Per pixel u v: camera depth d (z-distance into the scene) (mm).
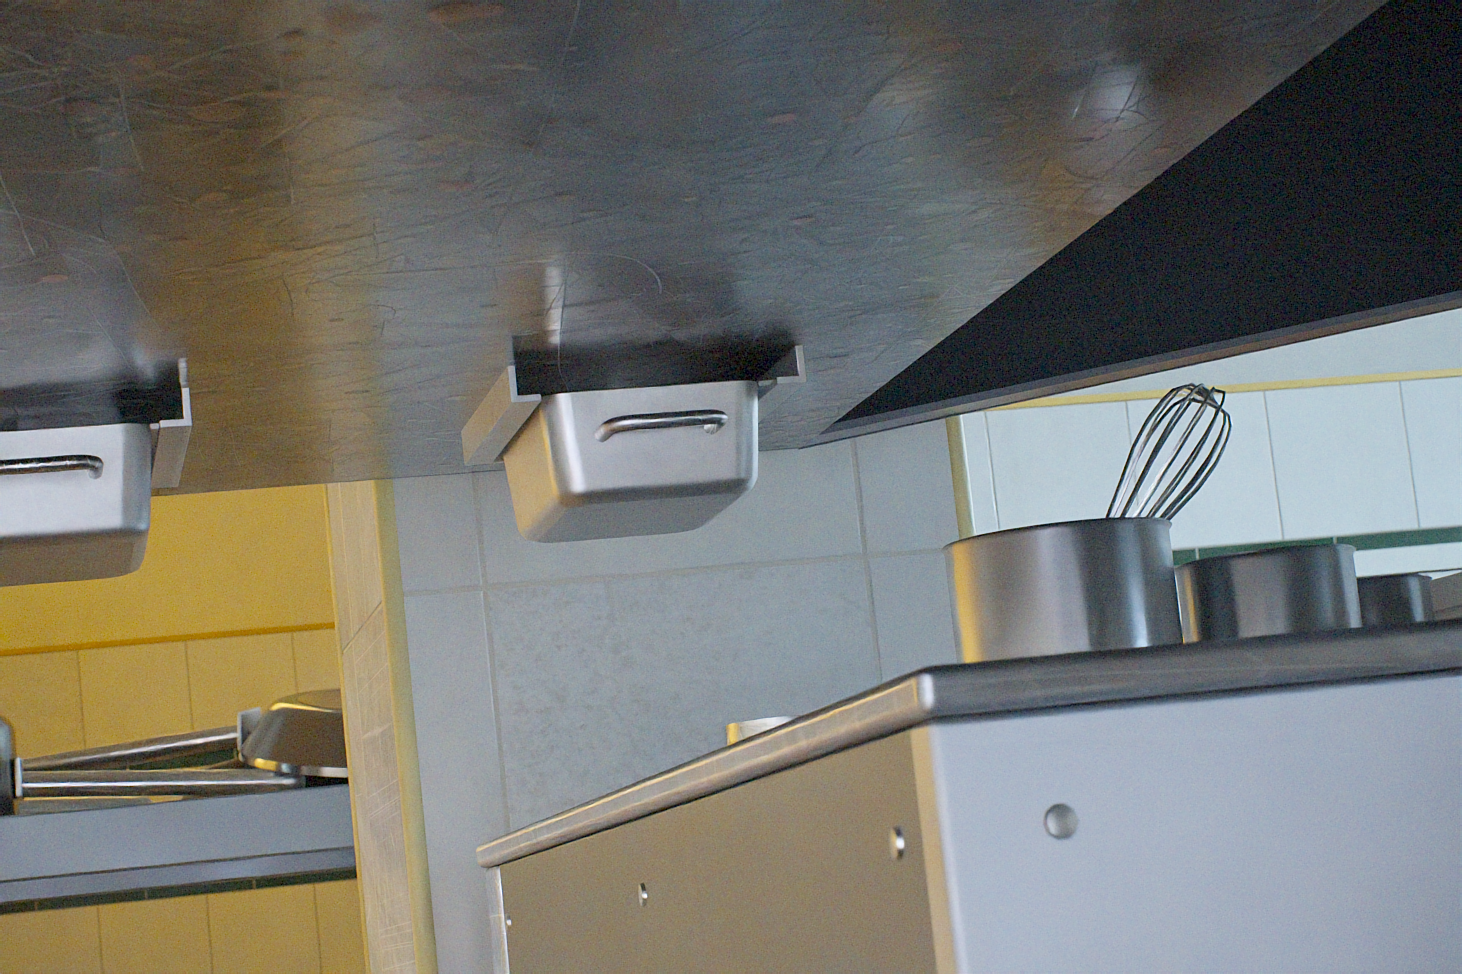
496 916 1565
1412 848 802
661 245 1079
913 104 931
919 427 1725
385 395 1306
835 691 1694
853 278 1173
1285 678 799
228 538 6246
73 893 3108
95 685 6145
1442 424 4554
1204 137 1016
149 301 1080
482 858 1576
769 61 866
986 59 891
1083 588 1262
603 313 1184
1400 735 806
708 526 1694
